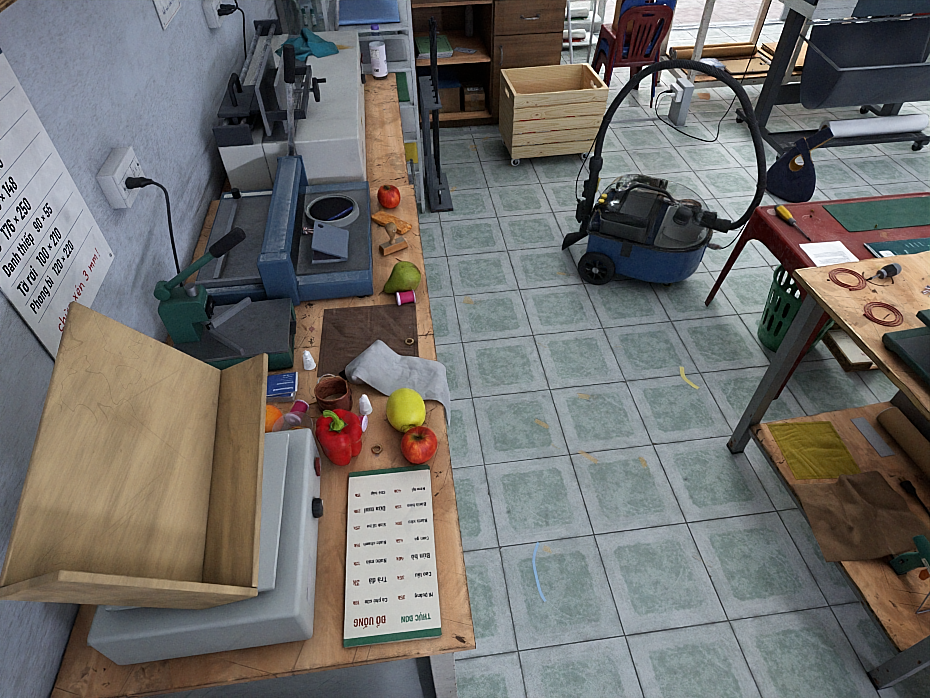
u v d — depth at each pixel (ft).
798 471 5.782
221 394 2.849
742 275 8.823
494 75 11.629
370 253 4.791
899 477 5.721
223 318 4.161
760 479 6.366
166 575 2.287
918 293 4.744
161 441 2.470
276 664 2.787
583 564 5.731
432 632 2.851
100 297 3.524
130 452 2.323
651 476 6.412
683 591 5.534
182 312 3.841
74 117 3.442
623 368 7.535
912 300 4.685
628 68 14.595
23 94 2.960
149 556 2.250
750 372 7.455
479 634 5.291
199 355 3.950
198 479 2.576
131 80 4.254
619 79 14.118
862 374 7.404
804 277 4.907
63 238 3.177
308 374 4.089
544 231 9.706
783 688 4.952
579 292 8.602
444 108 12.263
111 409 2.311
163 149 4.708
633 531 5.965
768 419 6.931
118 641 2.537
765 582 5.582
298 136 5.566
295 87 6.177
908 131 11.228
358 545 3.170
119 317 3.727
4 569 1.812
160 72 4.810
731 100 13.187
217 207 5.622
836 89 10.009
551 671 5.070
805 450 5.953
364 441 3.683
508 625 5.342
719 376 7.415
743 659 5.114
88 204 3.497
